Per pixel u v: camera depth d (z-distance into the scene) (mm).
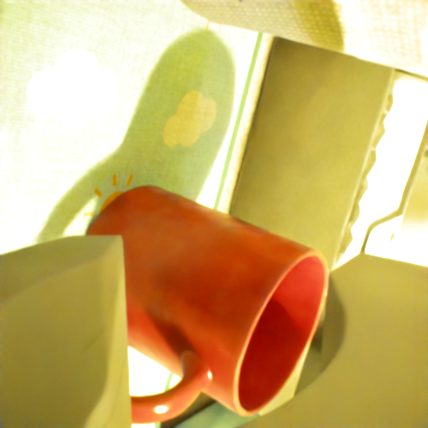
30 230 236
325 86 389
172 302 233
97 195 262
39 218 238
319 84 391
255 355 286
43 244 111
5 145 212
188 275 233
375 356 63
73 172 245
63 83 224
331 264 396
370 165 406
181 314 230
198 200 337
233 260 232
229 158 353
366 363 62
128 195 273
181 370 230
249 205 428
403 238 596
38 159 227
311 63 393
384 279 94
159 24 258
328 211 394
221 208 432
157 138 284
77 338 95
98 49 233
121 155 266
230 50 312
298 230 407
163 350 241
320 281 274
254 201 426
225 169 353
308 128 398
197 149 317
